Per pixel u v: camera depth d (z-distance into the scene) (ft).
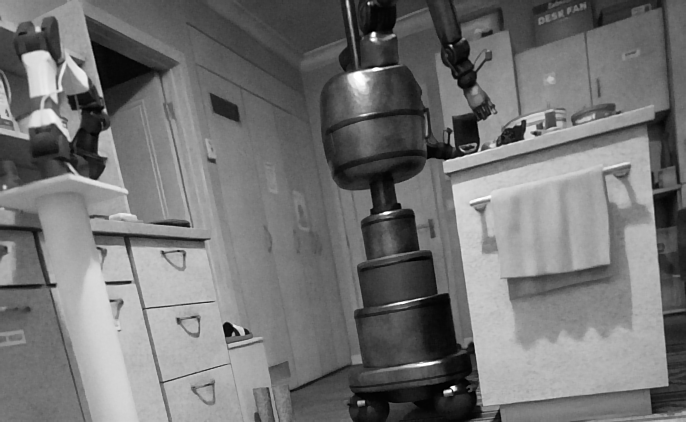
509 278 6.228
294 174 15.656
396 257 7.537
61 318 5.587
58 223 4.665
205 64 12.202
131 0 10.235
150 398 6.608
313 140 17.029
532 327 6.556
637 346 6.237
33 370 5.248
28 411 5.160
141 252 6.711
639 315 6.164
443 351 7.731
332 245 17.546
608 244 5.865
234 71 13.273
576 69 13.342
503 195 6.091
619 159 5.909
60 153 4.680
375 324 7.688
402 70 7.147
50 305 5.486
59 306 5.580
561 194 5.926
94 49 12.055
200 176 11.673
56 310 5.544
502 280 6.552
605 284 6.208
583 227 5.905
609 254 5.876
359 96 7.104
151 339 6.758
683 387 7.364
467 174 6.428
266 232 13.915
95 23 9.373
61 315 5.591
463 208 6.521
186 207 11.847
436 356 7.677
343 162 7.406
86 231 4.789
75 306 4.780
